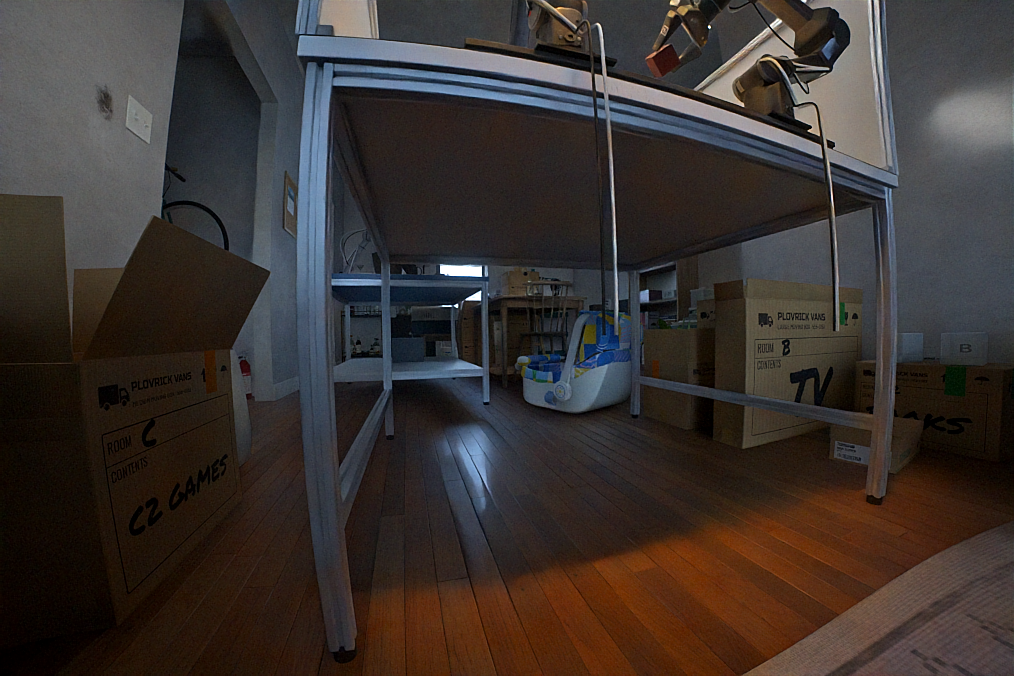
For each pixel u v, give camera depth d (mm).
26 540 357
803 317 1221
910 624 360
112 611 383
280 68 2144
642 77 470
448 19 2193
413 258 1413
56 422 366
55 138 676
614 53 2509
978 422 830
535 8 478
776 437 1194
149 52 943
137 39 888
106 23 785
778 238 1792
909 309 1187
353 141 533
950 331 1058
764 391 1167
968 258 1006
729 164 623
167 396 564
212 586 498
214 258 582
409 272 2472
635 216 959
